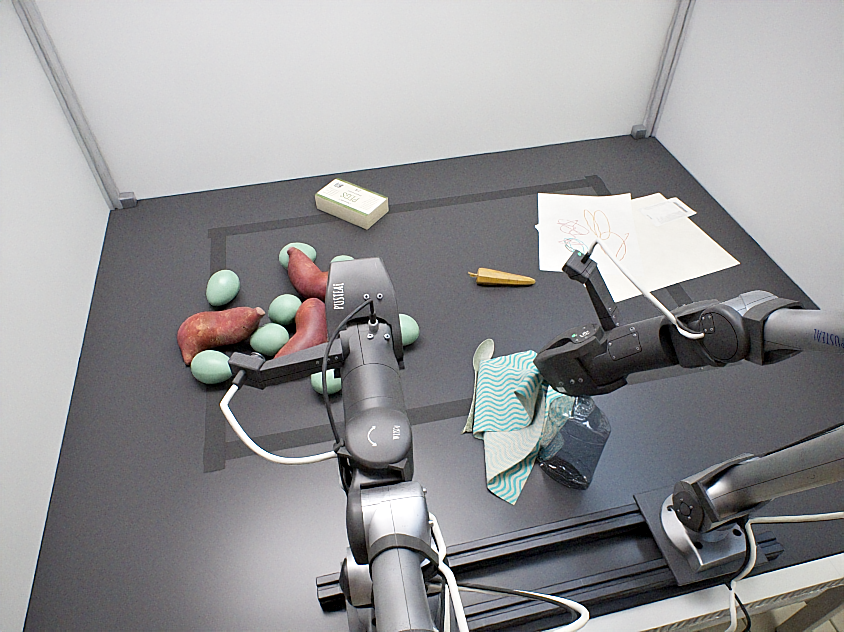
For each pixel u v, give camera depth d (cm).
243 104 135.6
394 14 129.2
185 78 128.9
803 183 118.1
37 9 113.2
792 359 110.5
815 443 60.4
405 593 43.8
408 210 142.5
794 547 86.7
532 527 85.9
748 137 130.4
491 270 123.5
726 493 73.0
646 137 163.8
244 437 59.8
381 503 53.0
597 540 87.4
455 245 133.5
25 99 108.4
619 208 142.0
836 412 102.5
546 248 132.4
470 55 139.5
